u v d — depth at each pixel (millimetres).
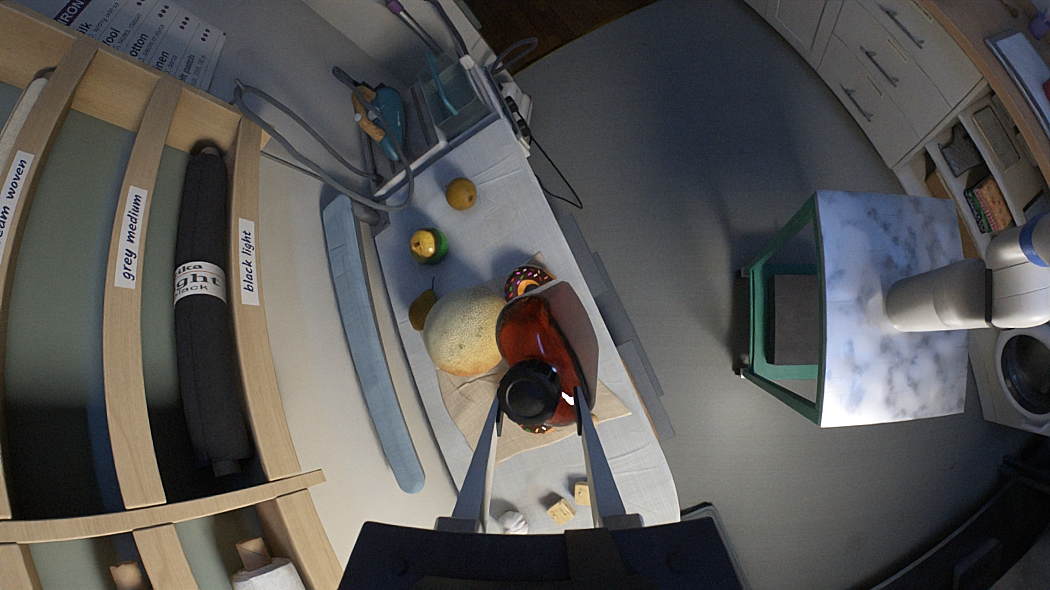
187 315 283
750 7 1449
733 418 1293
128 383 167
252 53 605
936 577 654
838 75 1102
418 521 568
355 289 611
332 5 974
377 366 575
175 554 134
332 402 543
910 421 1014
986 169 713
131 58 196
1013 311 174
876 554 944
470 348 535
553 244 653
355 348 593
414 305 665
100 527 80
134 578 94
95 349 182
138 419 164
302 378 506
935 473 912
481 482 131
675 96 1534
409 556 79
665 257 1466
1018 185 502
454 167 751
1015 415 615
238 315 325
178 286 289
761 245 1343
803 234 1288
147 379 245
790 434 1205
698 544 83
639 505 544
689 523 91
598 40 1706
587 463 152
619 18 1686
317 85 856
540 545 87
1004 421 684
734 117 1433
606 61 1672
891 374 443
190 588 127
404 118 819
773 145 1364
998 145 531
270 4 703
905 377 431
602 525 109
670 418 1374
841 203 507
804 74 1335
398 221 784
